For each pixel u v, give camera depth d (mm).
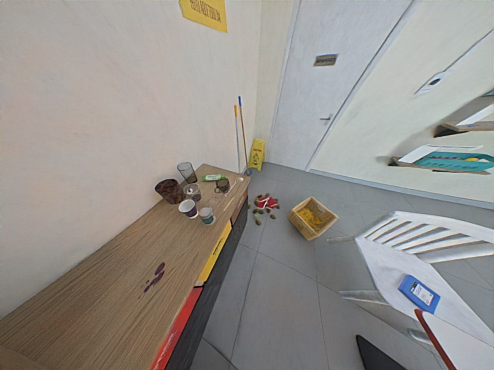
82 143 450
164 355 498
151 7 545
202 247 561
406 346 1077
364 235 1068
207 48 797
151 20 546
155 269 511
